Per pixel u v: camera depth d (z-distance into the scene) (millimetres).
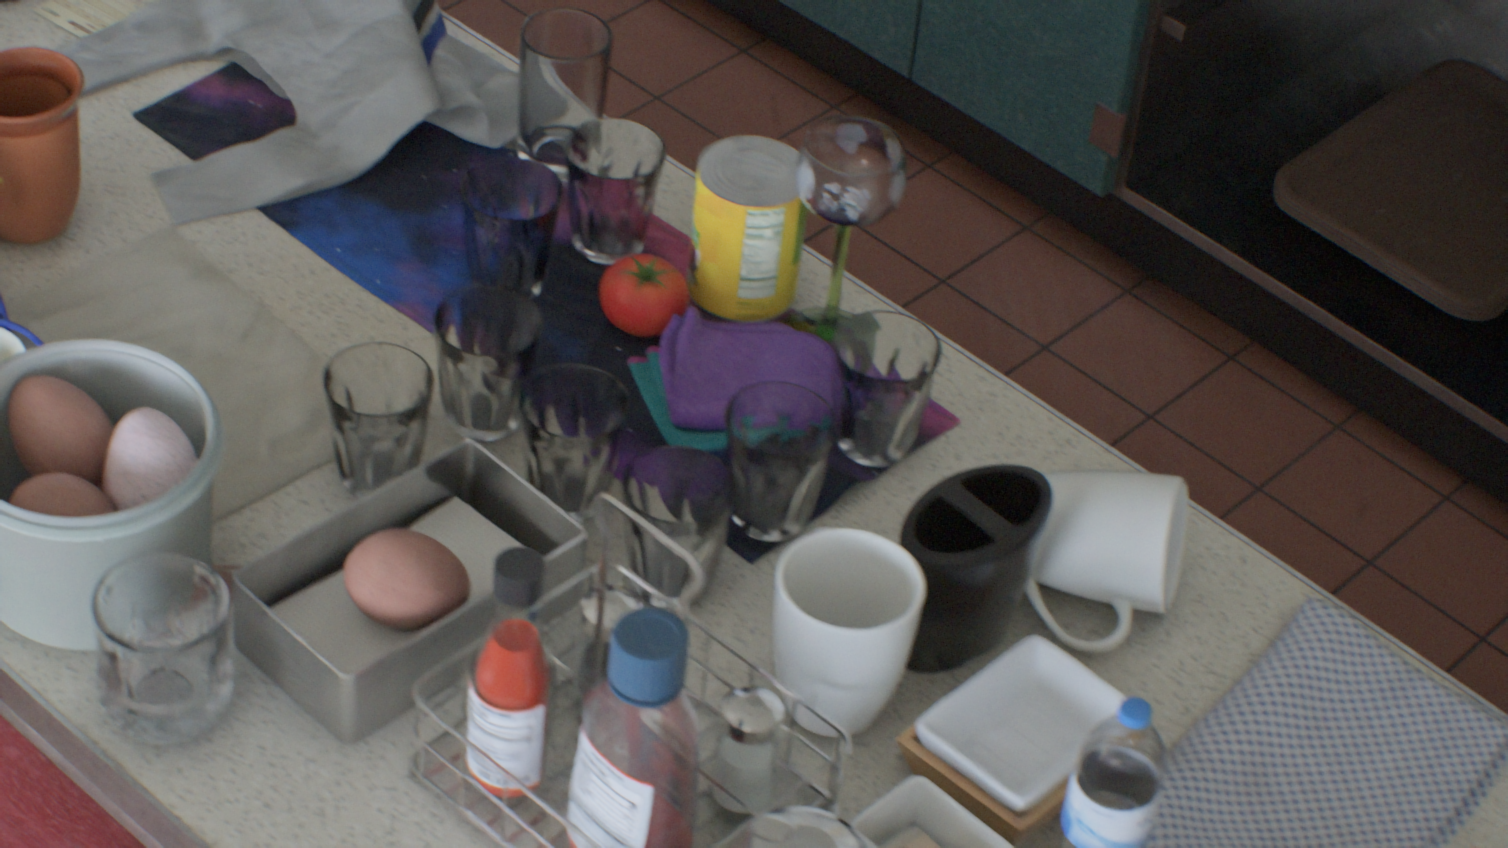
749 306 2187
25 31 2394
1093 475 1996
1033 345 3614
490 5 4018
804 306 2216
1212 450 3508
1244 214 3555
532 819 1873
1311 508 3452
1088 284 3698
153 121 2320
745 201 2129
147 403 1989
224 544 2017
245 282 2198
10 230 2197
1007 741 1907
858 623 1946
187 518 1910
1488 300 3420
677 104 3892
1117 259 3734
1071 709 1923
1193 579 2049
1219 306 3655
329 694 1884
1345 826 1898
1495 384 3377
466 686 1894
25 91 2195
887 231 3742
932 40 3652
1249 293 3611
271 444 2083
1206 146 3641
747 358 2150
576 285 2212
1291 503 3455
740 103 3902
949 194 3800
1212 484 3469
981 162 3829
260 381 2126
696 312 2159
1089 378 3580
